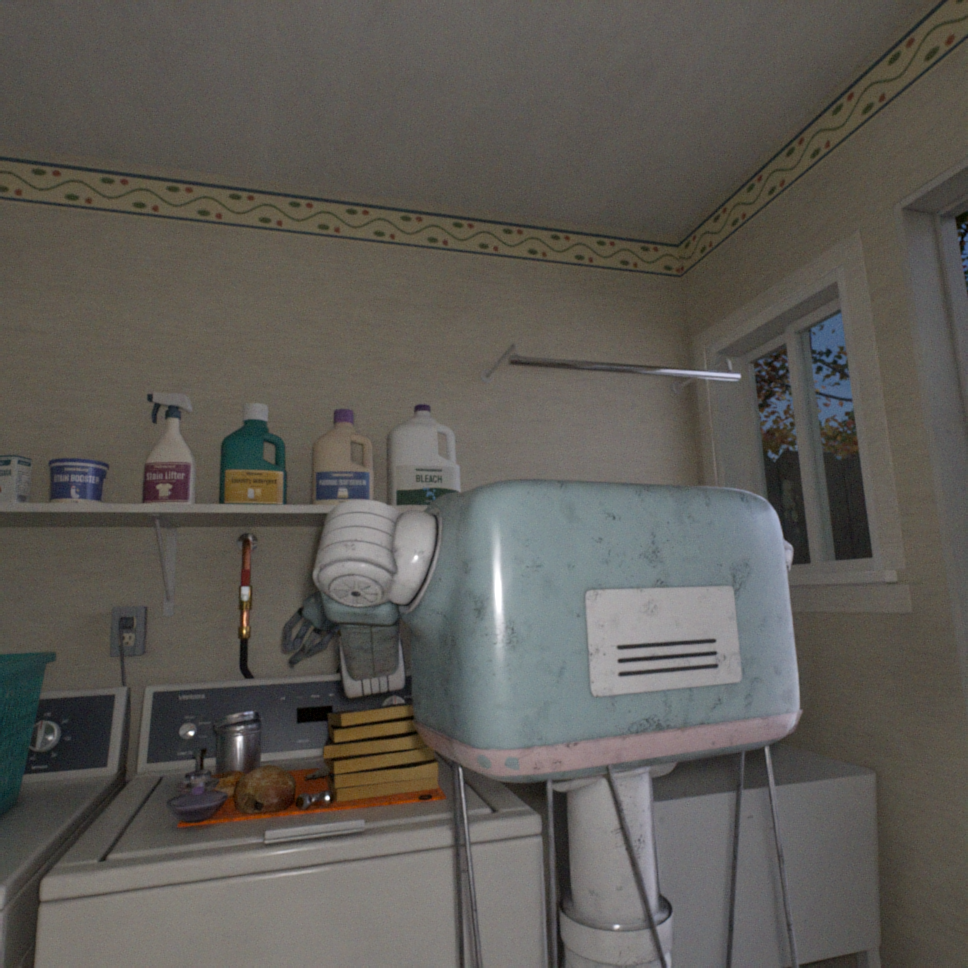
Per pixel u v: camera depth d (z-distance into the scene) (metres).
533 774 0.633
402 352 1.943
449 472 1.740
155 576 1.666
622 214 2.147
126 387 1.721
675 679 0.695
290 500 1.786
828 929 1.344
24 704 1.170
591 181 1.971
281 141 1.758
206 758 1.449
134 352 1.741
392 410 1.906
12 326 1.672
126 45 1.444
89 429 1.681
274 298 1.866
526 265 2.104
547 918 1.787
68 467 1.453
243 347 1.820
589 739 0.649
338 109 1.651
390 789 1.168
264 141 1.756
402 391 1.923
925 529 1.377
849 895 1.366
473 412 1.972
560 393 2.062
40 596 1.591
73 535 1.632
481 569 0.651
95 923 0.867
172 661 1.645
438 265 2.021
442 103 1.642
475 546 0.657
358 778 1.155
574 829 0.760
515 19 1.411
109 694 1.453
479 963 0.696
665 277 2.242
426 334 1.973
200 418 1.759
